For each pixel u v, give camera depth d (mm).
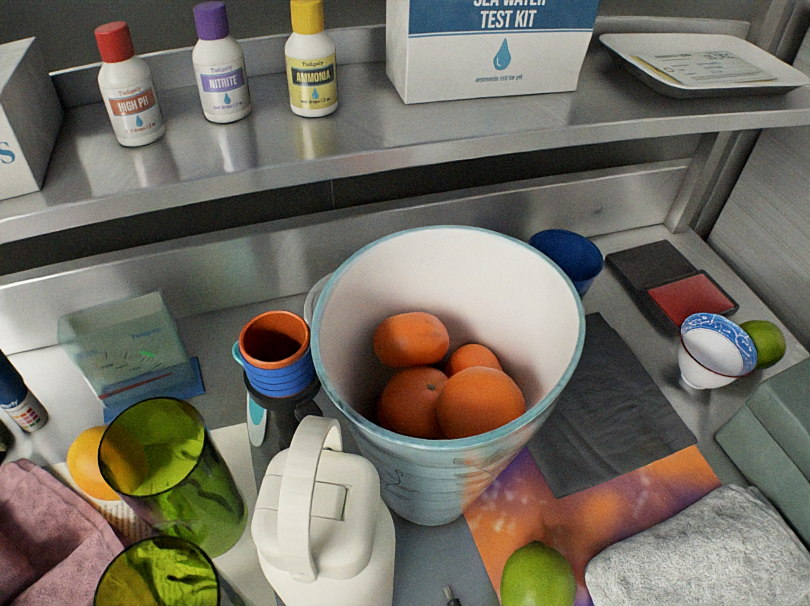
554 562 362
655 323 598
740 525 394
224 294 579
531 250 333
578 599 388
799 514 405
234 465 465
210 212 591
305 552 195
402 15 338
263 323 386
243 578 397
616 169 643
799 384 421
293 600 246
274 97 382
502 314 368
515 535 427
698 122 396
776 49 657
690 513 418
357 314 352
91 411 496
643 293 615
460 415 300
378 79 407
